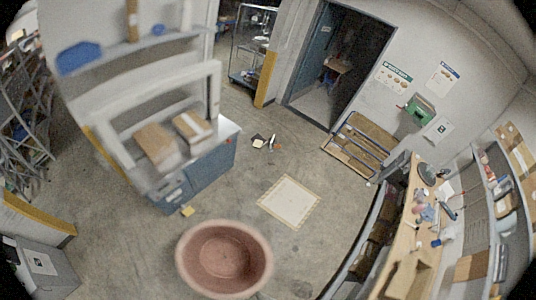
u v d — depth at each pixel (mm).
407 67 1483
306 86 3290
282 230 1677
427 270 654
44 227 514
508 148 528
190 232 942
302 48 2166
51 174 1171
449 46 965
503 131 617
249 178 2016
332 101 3612
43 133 1254
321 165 2366
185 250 931
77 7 248
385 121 2082
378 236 1502
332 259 1518
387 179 2260
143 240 1249
